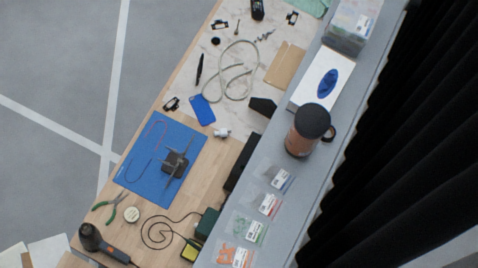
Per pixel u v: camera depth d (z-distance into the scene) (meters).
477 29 1.484
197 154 2.345
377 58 1.928
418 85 2.078
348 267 1.713
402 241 1.322
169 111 2.398
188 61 2.465
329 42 1.940
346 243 1.987
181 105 2.406
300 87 1.815
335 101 1.877
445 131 1.404
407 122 1.795
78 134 3.286
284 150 1.824
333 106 1.872
